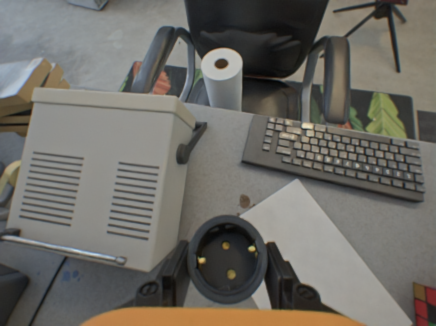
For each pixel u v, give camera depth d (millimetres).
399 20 1512
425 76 1314
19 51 1834
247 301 348
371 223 373
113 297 371
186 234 399
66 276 392
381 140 410
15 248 423
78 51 1752
